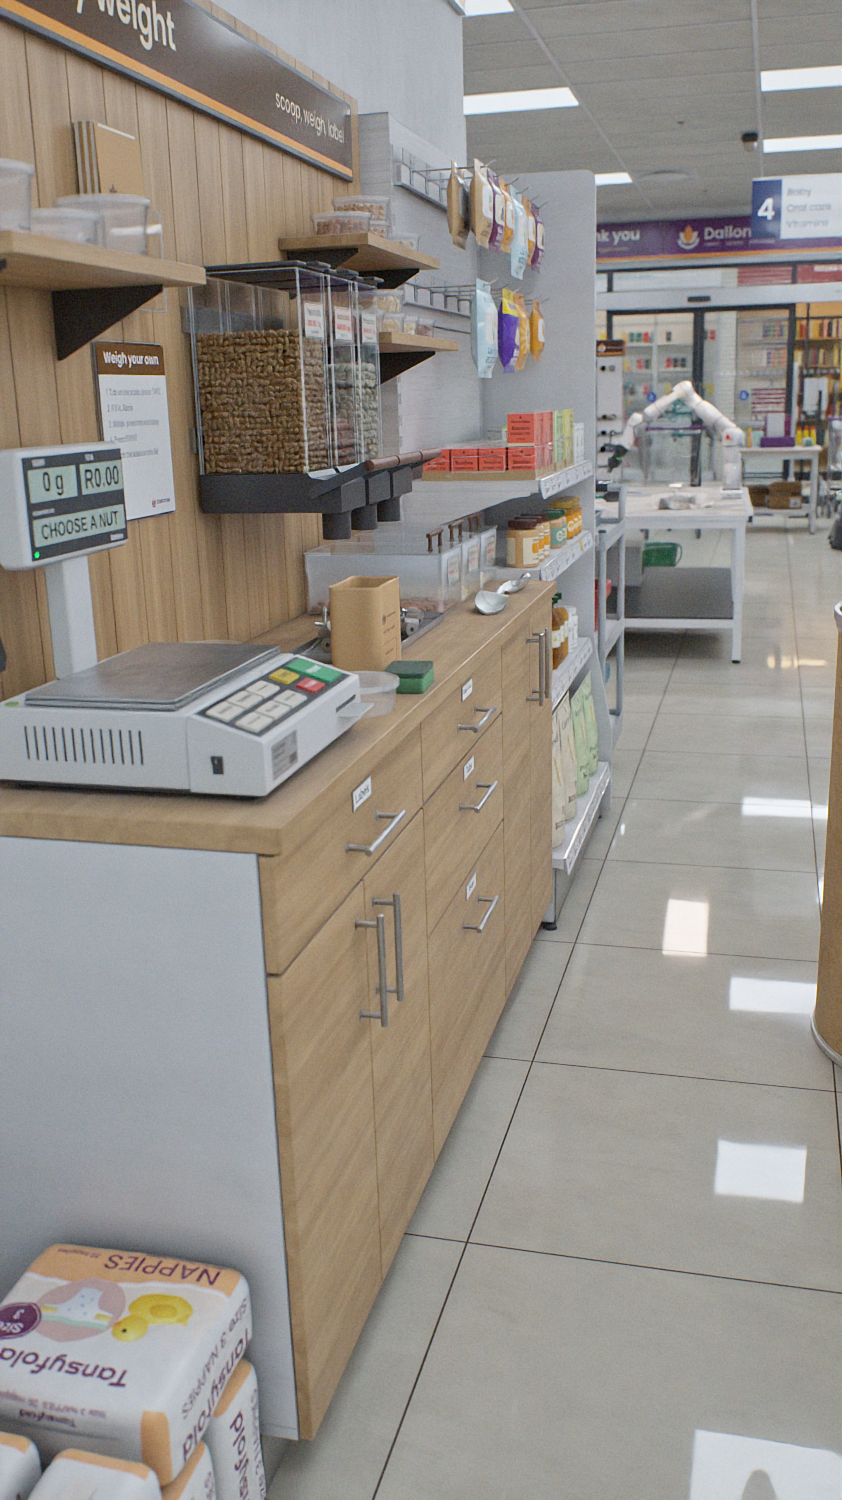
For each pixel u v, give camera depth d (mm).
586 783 3712
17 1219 1560
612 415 9321
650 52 7516
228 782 1394
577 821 3490
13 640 1610
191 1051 1424
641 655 6587
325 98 2574
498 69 7815
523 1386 1749
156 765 1412
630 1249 2027
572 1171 2238
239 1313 1426
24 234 1244
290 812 1367
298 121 2436
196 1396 1313
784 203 8876
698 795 4294
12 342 1577
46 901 1420
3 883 1429
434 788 1988
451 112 3679
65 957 1434
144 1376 1292
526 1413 1701
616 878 3585
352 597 1932
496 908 2510
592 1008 2833
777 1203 2129
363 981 1664
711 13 6746
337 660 1963
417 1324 1875
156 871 1372
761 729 5098
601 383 9327
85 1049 1461
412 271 2837
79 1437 1270
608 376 9301
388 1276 1982
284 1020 1386
